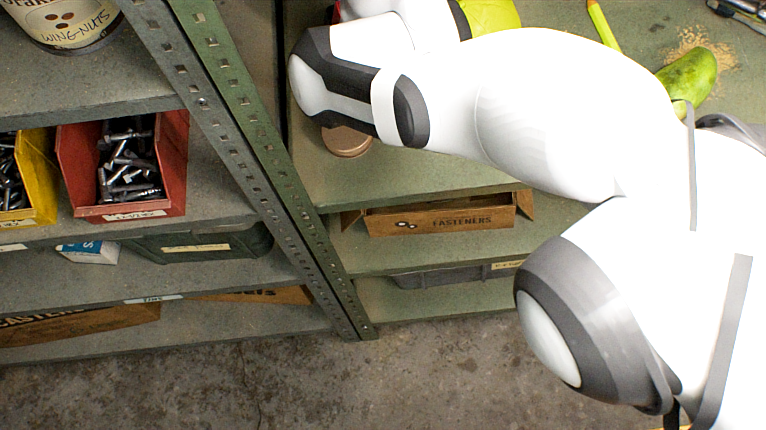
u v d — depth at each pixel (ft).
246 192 3.605
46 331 5.861
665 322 1.494
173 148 3.806
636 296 1.494
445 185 3.803
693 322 1.502
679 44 3.955
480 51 1.931
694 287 1.496
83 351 6.040
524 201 4.686
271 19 4.278
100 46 2.925
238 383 6.288
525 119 1.696
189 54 2.603
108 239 3.999
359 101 2.238
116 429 6.253
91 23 2.818
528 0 4.148
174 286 4.888
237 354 6.377
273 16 4.284
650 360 1.492
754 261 1.520
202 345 6.056
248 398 6.234
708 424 1.522
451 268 5.336
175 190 3.779
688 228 1.521
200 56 2.618
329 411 6.129
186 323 6.037
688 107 1.672
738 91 3.825
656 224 1.538
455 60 1.977
